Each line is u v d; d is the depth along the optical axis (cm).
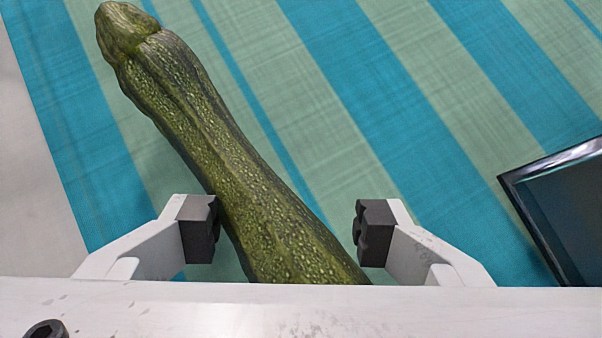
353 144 14.5
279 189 11.0
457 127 15.0
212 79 15.1
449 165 14.4
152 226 9.0
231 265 12.9
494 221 13.8
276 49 15.7
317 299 5.9
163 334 5.2
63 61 15.0
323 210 13.6
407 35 16.2
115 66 12.1
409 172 14.3
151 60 11.2
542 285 13.2
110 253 7.9
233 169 11.1
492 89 15.6
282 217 10.4
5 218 13.1
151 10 16.0
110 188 13.5
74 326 5.2
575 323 5.6
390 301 5.9
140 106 12.4
